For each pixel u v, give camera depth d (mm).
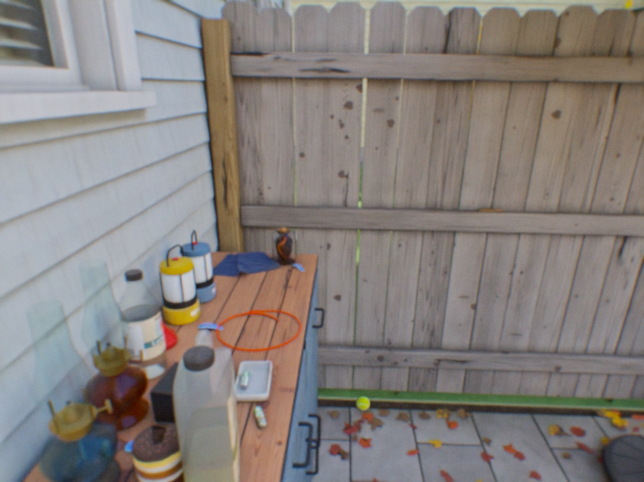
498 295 2041
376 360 2152
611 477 1787
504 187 1854
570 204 1872
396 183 1865
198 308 1243
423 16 1631
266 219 1904
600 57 1625
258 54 1663
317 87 1734
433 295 2053
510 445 1974
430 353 2126
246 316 1263
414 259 1990
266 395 920
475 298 2051
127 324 930
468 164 1824
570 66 1639
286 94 1748
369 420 2108
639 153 1784
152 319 947
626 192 1843
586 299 2031
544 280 2006
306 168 1854
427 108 1750
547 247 1945
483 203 1883
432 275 2015
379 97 1741
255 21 1656
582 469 1858
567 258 1962
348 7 1628
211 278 1345
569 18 1615
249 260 1659
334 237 1964
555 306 2052
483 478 1807
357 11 1632
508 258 1971
